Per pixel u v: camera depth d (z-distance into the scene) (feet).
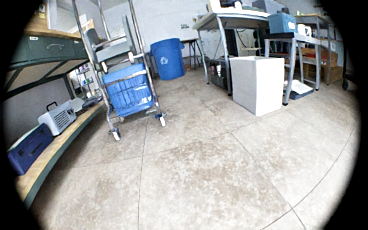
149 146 2.056
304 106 1.932
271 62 1.684
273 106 2.091
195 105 3.185
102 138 2.660
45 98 2.554
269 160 1.232
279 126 1.692
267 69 1.733
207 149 1.713
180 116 2.812
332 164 0.699
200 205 1.014
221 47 11.225
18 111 1.382
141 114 3.448
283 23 1.576
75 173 1.641
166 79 7.796
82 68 8.553
